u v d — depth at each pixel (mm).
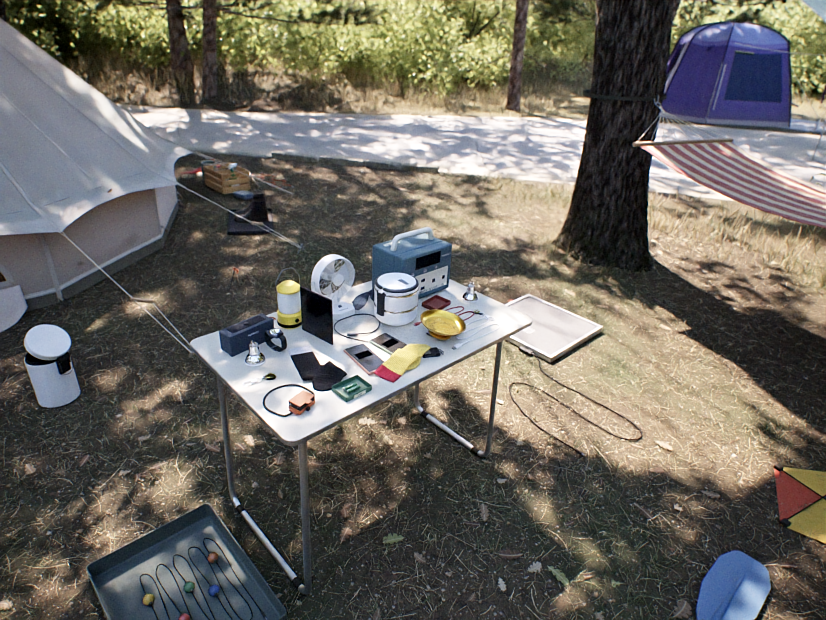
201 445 2258
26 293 3137
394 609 1661
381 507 2011
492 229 4843
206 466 2154
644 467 2257
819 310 3672
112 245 3645
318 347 1674
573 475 2190
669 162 3273
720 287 3931
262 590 1684
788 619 1683
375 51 12290
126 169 3715
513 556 1839
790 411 2645
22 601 1626
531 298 3566
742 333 3333
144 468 2129
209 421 2394
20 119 3316
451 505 2034
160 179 3847
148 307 3292
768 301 3764
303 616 1628
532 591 1735
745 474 2246
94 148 3614
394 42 12735
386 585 1731
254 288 3587
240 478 2106
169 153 4450
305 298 1694
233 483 1948
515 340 3074
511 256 4298
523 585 1752
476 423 2430
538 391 2702
